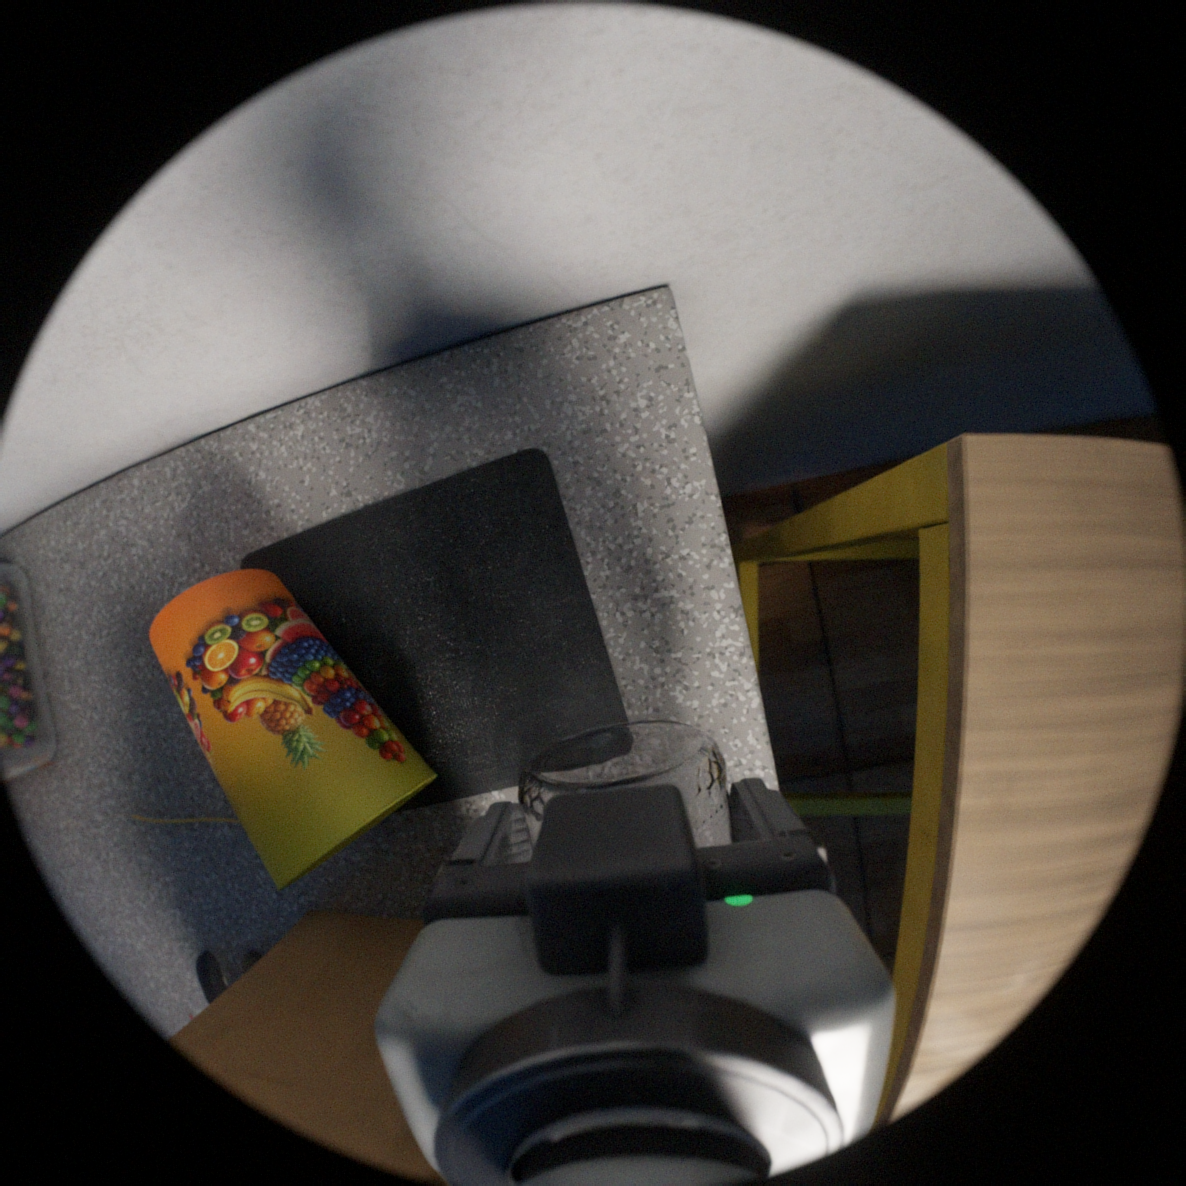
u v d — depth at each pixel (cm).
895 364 40.8
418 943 10.5
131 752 29.6
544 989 8.8
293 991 21.5
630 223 18.7
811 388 43.9
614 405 23.9
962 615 20.9
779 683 105.2
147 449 27.5
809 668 104.1
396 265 18.3
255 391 24.8
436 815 26.3
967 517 20.4
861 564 101.5
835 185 17.9
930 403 56.5
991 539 20.2
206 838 28.9
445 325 23.4
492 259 19.3
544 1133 6.8
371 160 13.3
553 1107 6.8
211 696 19.9
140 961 30.9
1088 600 19.6
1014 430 86.9
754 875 11.5
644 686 24.3
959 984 21.1
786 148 15.7
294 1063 17.3
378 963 23.8
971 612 20.5
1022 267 25.5
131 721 29.4
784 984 8.2
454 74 11.1
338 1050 18.2
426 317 22.3
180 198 12.2
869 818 103.5
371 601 26.1
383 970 23.3
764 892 11.1
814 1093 6.6
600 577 24.4
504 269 20.1
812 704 104.3
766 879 11.3
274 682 20.5
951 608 21.8
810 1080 6.7
